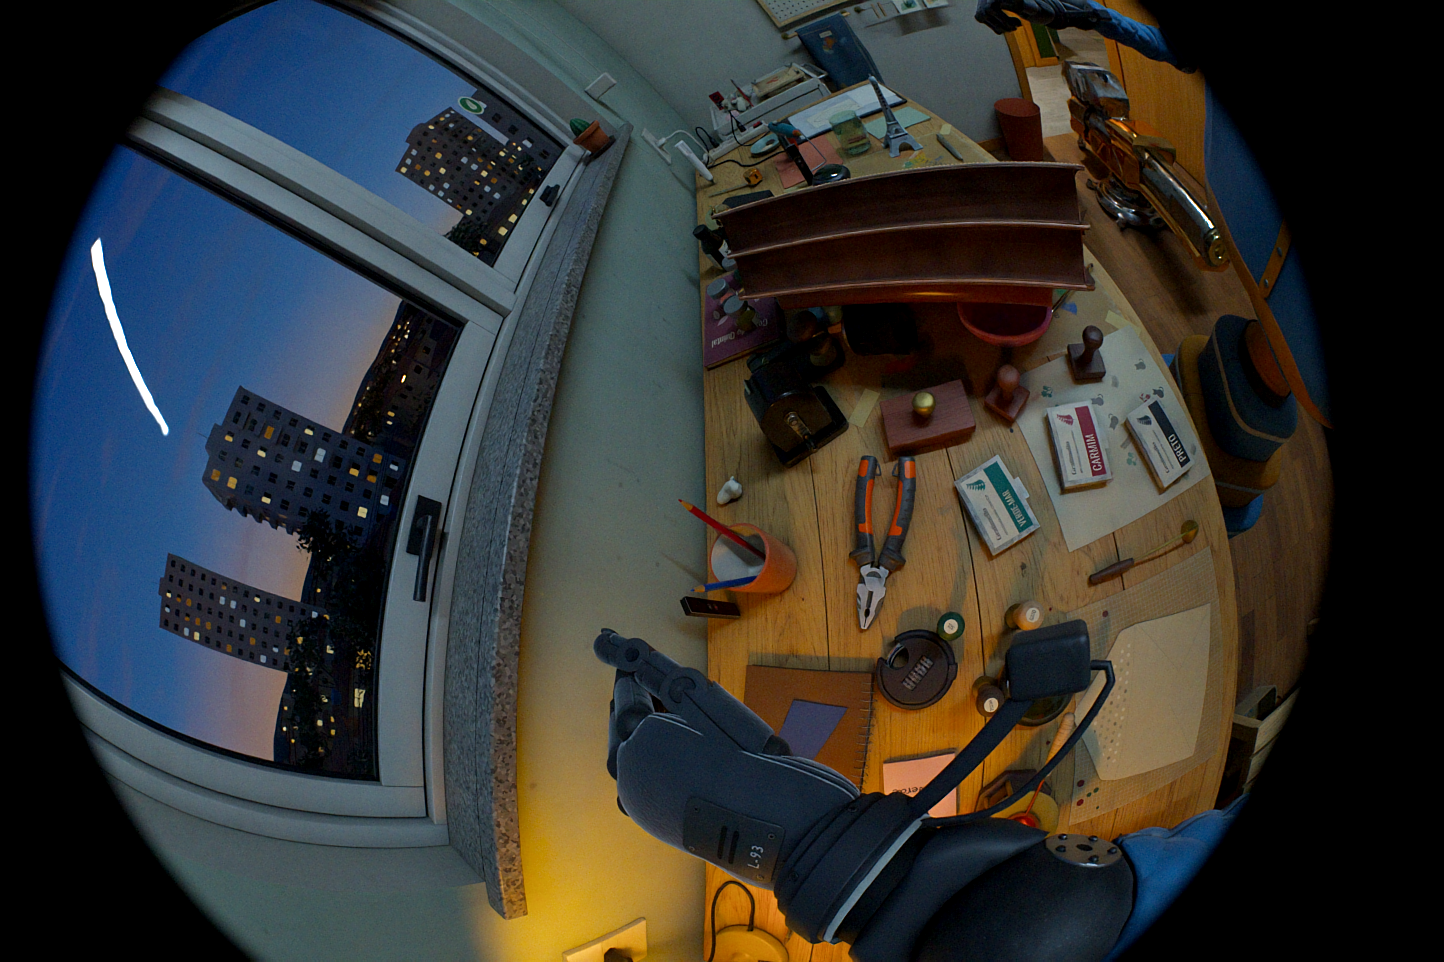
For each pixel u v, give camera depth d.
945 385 0.377
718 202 0.866
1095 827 0.112
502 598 0.275
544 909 0.197
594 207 0.509
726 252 0.694
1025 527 0.289
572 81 0.622
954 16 0.551
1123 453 0.237
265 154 0.170
